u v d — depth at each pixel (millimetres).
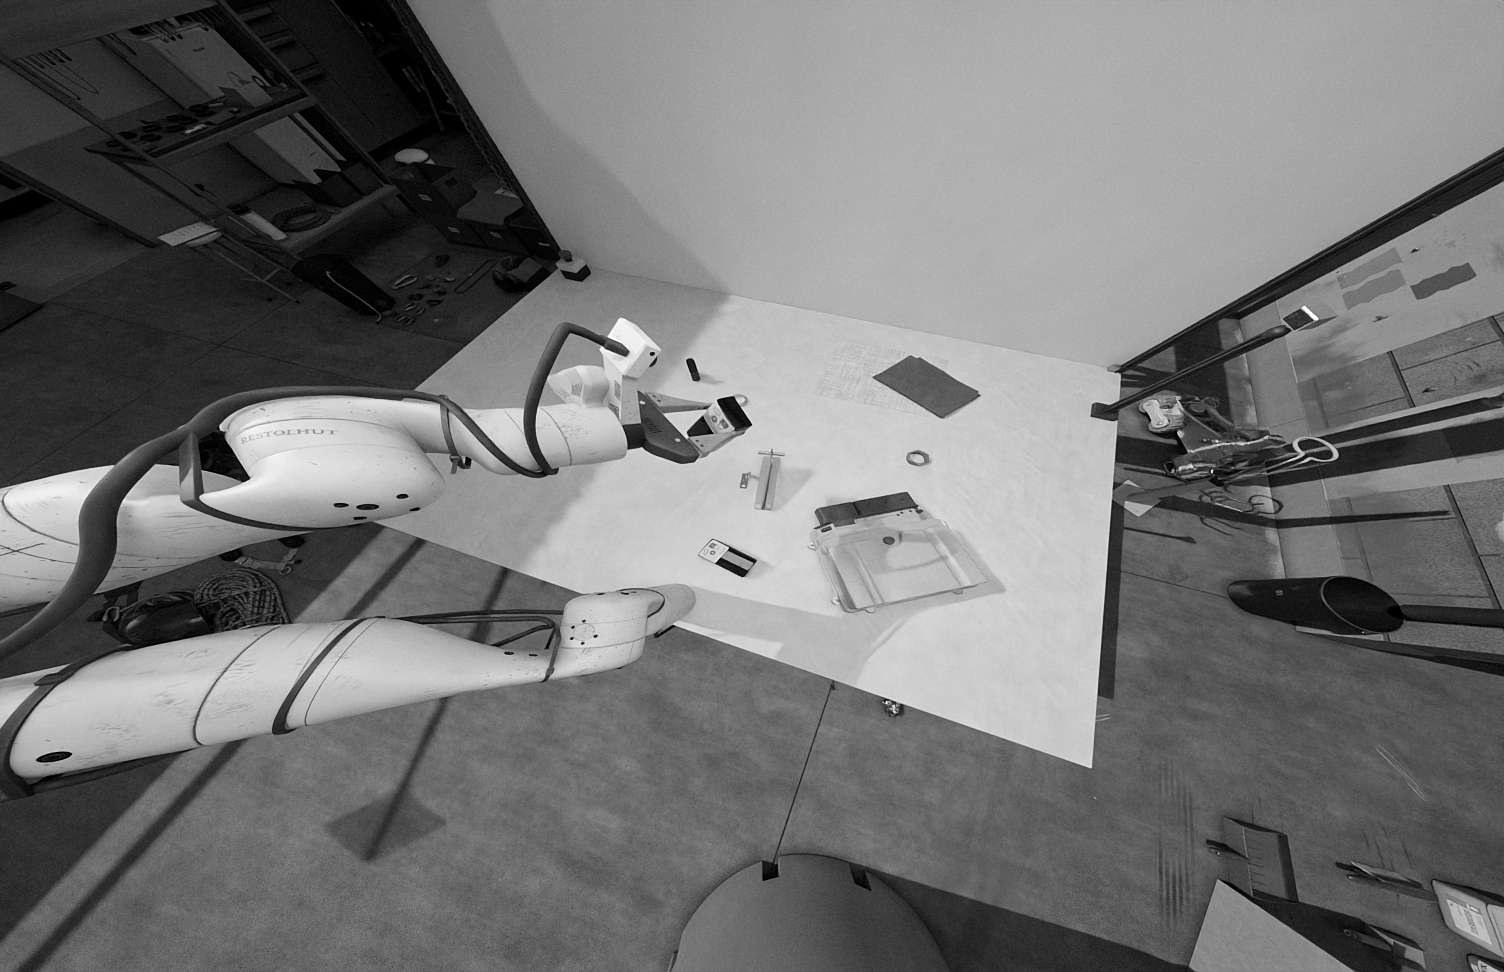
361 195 2267
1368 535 1240
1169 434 1691
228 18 1701
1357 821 1071
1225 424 1546
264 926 1004
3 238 2570
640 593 374
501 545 666
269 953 981
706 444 348
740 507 694
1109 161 503
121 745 157
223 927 1004
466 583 1424
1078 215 574
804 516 684
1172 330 709
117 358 2013
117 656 169
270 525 161
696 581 632
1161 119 453
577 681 1265
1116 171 511
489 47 591
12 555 129
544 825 1092
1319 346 1613
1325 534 1339
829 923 847
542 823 1095
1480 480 1082
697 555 653
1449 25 343
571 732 1198
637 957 968
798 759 1156
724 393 821
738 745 1175
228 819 1109
